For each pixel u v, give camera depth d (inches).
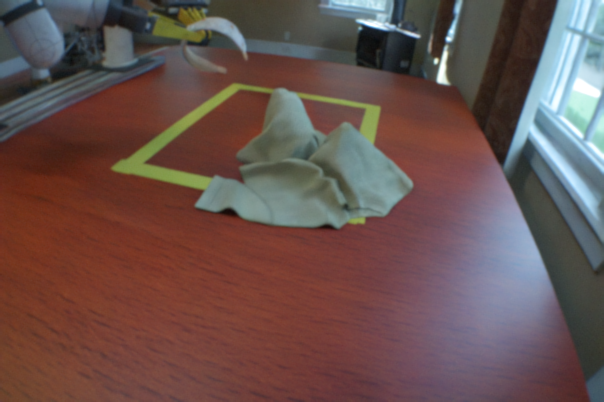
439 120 41.23
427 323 16.51
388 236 22.00
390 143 33.81
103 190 22.94
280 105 26.30
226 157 28.38
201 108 36.84
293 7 187.01
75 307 14.88
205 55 57.73
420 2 172.01
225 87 43.45
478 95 55.98
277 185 24.99
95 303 15.29
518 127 40.69
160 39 210.19
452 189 27.70
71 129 30.44
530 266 20.55
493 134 48.70
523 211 46.24
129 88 41.08
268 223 21.77
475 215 24.88
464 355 14.98
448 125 40.17
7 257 16.56
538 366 14.41
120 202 22.06
